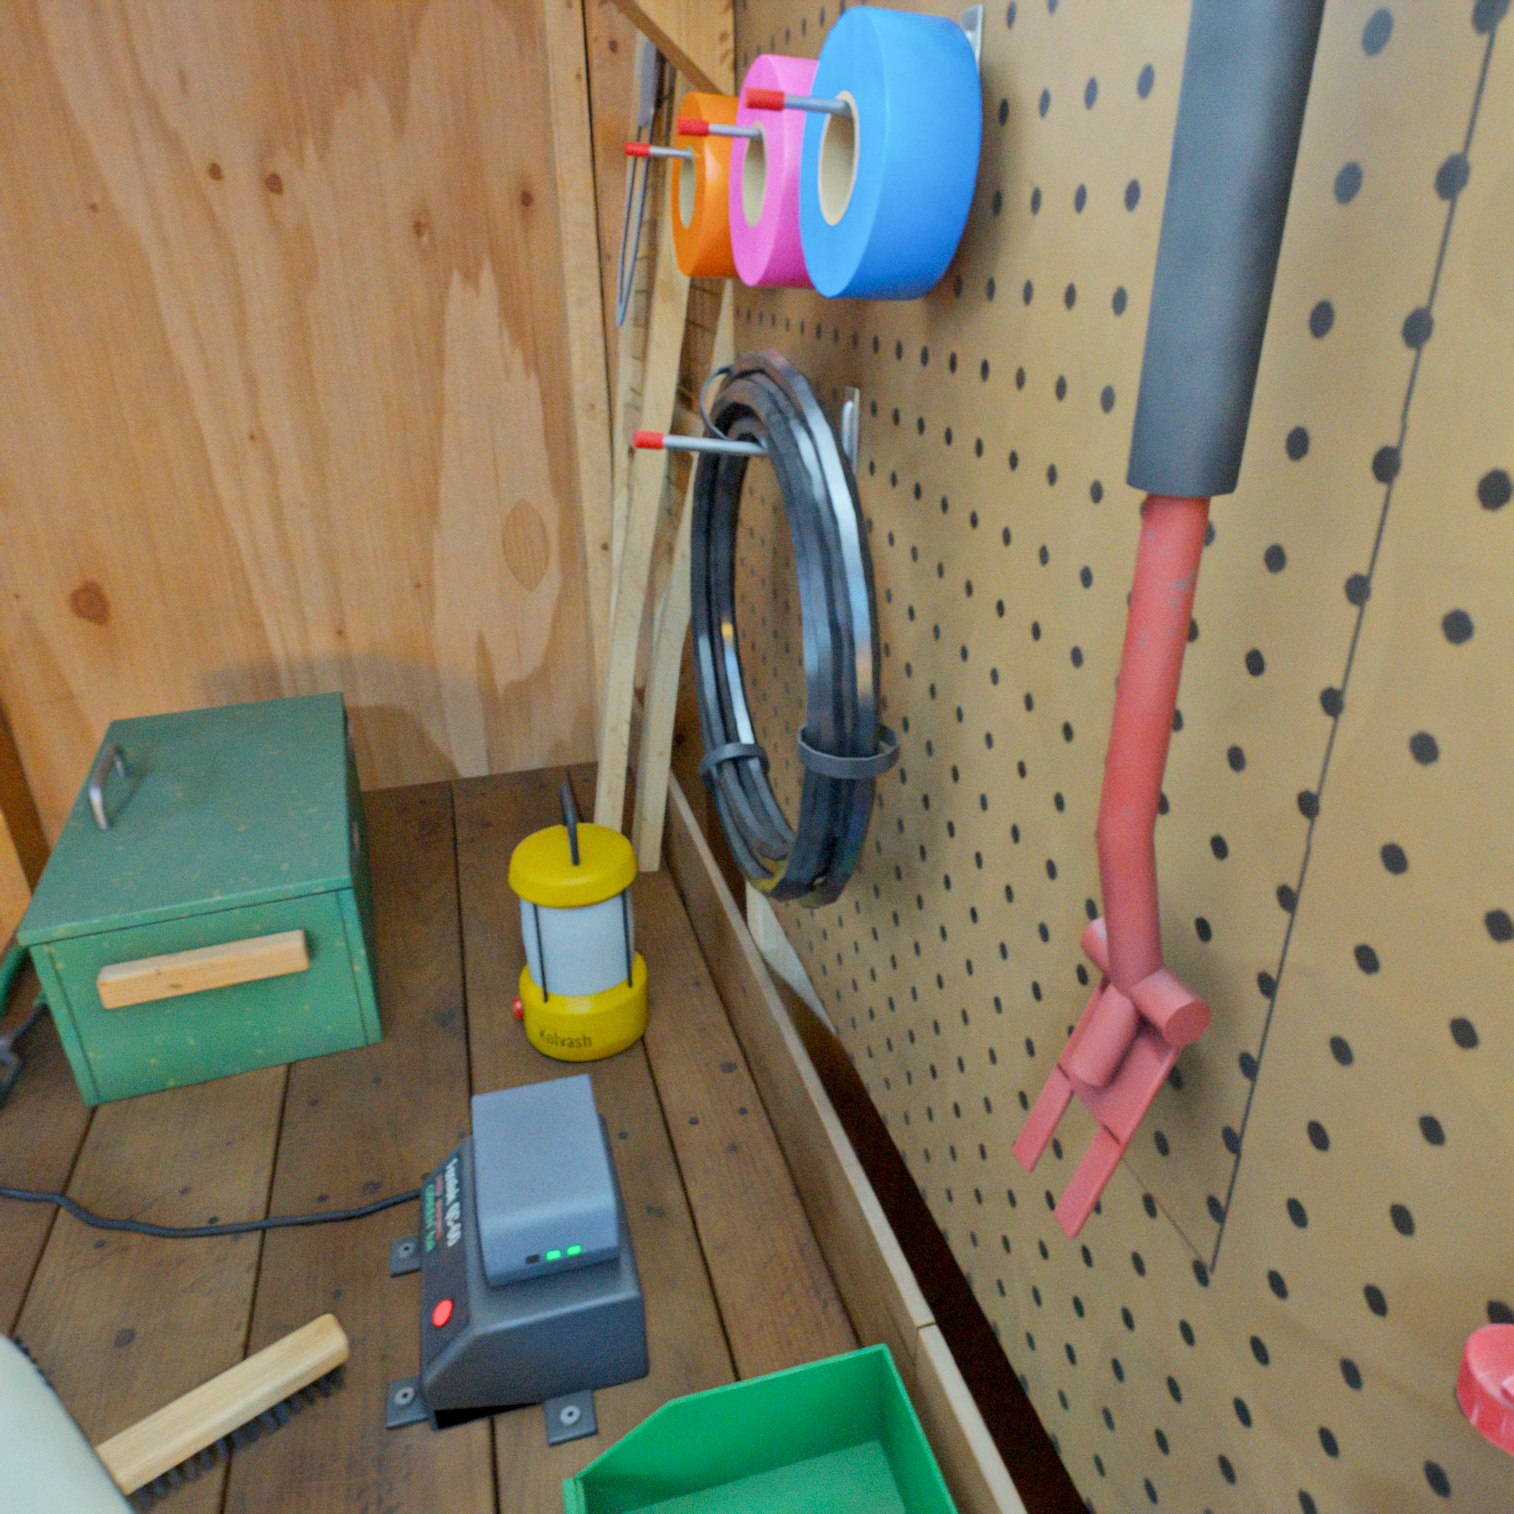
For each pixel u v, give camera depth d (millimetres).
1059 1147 393
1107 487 313
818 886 496
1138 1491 368
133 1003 804
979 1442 505
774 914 764
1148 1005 284
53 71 1074
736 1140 810
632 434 971
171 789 975
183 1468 598
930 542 435
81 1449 363
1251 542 259
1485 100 190
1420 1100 231
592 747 1522
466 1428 617
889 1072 565
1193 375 219
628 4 590
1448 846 216
